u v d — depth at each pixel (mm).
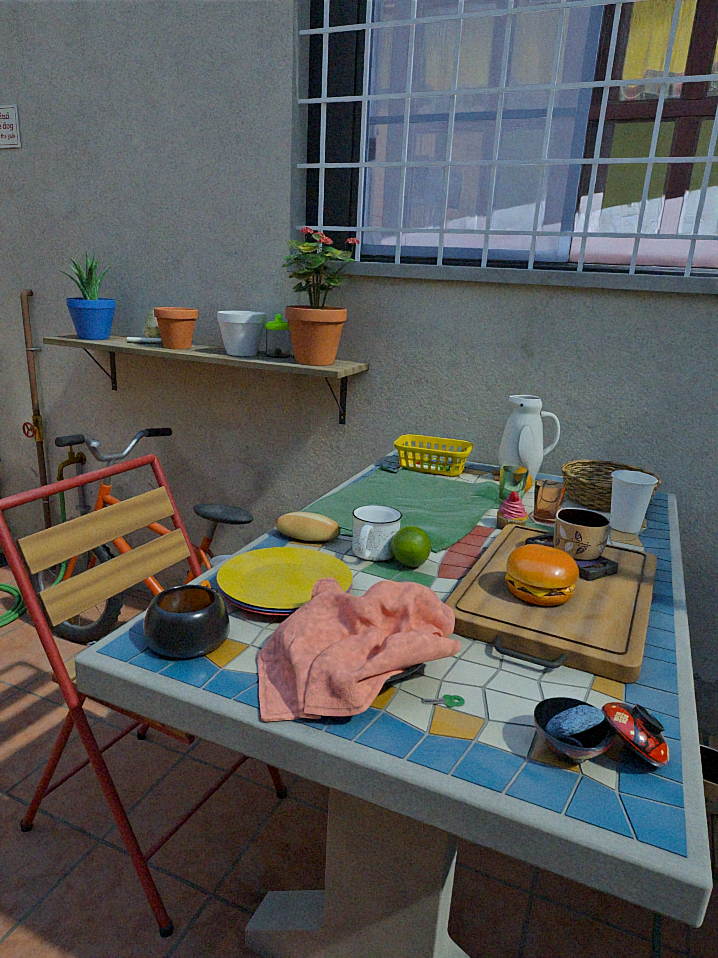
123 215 2123
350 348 1920
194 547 1946
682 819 644
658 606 1064
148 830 1488
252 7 1772
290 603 985
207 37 1847
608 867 615
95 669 849
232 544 2304
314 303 1795
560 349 1682
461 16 1604
